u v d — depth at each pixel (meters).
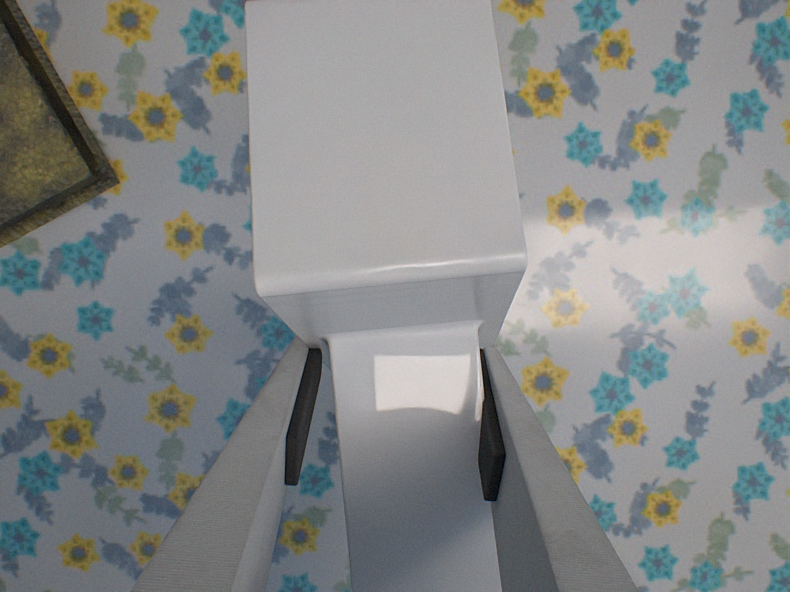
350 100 0.089
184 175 0.245
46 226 0.245
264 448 0.086
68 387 0.251
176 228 0.247
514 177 0.085
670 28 0.245
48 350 0.250
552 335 0.255
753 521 0.264
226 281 0.249
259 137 0.088
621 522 0.263
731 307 0.256
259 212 0.086
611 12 0.244
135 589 0.062
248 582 0.073
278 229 0.085
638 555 0.264
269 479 0.083
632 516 0.263
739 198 0.252
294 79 0.090
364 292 0.087
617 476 0.261
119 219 0.246
